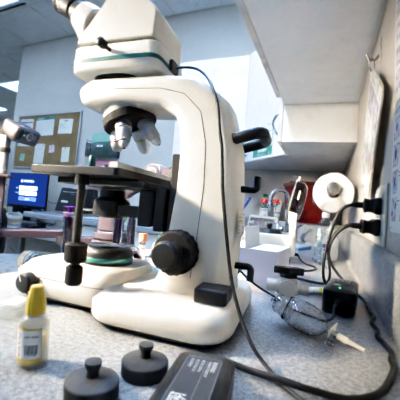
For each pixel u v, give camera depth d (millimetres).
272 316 430
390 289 383
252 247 626
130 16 417
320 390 236
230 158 374
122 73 428
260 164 2026
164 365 251
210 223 371
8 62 3849
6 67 4011
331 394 232
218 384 197
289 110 1325
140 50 405
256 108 1910
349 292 446
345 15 694
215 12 2501
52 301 413
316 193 1100
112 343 307
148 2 410
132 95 413
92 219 2039
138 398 222
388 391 252
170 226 391
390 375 268
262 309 458
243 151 425
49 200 3050
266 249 571
